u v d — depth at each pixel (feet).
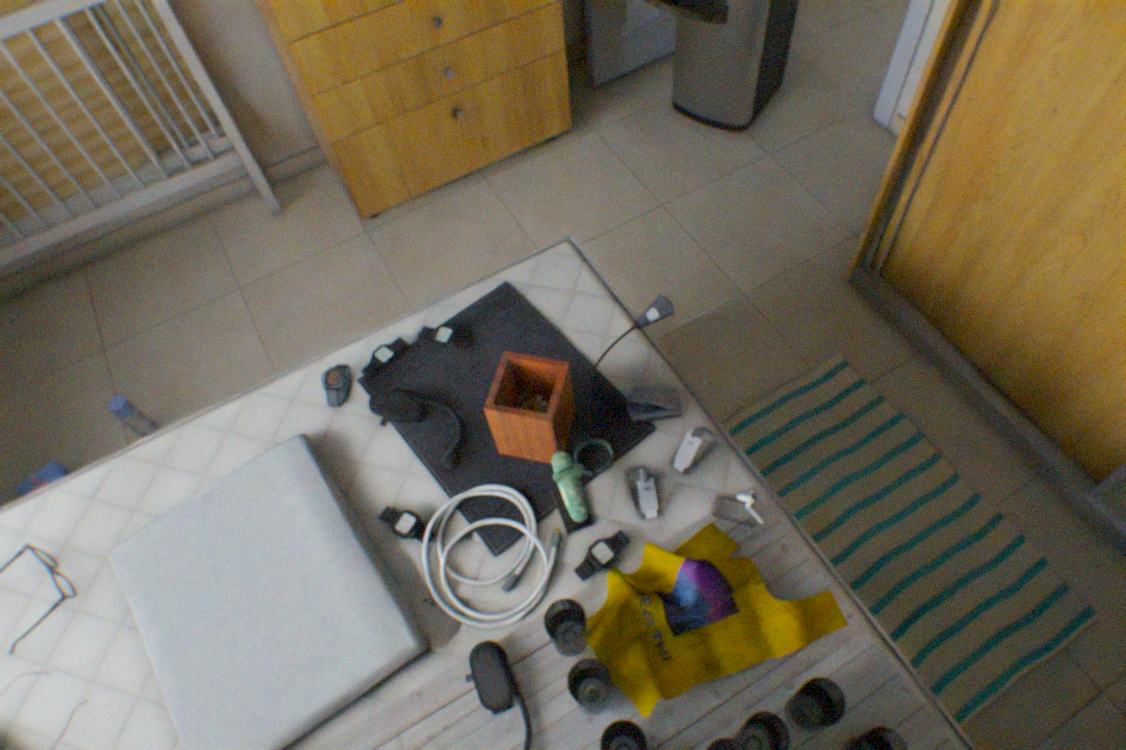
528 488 4.137
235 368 7.105
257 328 7.351
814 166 8.159
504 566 3.920
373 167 7.331
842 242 7.557
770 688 3.523
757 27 7.324
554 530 3.983
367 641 3.619
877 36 9.355
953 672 5.306
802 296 7.216
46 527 4.166
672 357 6.917
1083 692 5.213
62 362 7.254
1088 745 5.031
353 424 4.428
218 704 3.522
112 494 4.258
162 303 7.592
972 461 6.207
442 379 4.550
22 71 5.890
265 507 4.052
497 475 4.188
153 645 3.674
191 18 6.745
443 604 3.803
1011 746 5.059
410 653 3.602
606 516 4.040
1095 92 4.407
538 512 4.058
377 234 7.945
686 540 3.935
